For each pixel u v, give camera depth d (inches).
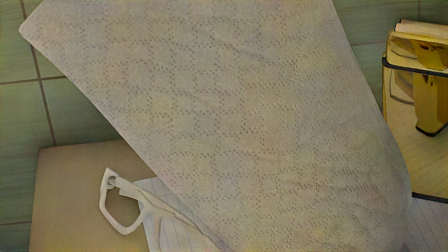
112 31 19.51
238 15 19.07
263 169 20.25
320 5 19.70
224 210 20.43
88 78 19.96
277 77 19.62
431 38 31.48
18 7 35.99
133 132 20.05
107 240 35.15
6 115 38.48
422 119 33.20
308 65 19.79
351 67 20.85
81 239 35.29
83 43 19.73
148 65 19.59
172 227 35.26
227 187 20.27
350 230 21.91
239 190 20.32
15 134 38.98
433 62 31.90
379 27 37.14
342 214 21.56
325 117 20.37
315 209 21.07
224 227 20.56
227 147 19.98
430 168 34.20
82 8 19.45
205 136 19.90
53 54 19.95
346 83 20.63
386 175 22.46
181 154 20.03
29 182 40.28
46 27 19.76
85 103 38.35
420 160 34.16
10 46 36.85
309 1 19.48
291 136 20.15
